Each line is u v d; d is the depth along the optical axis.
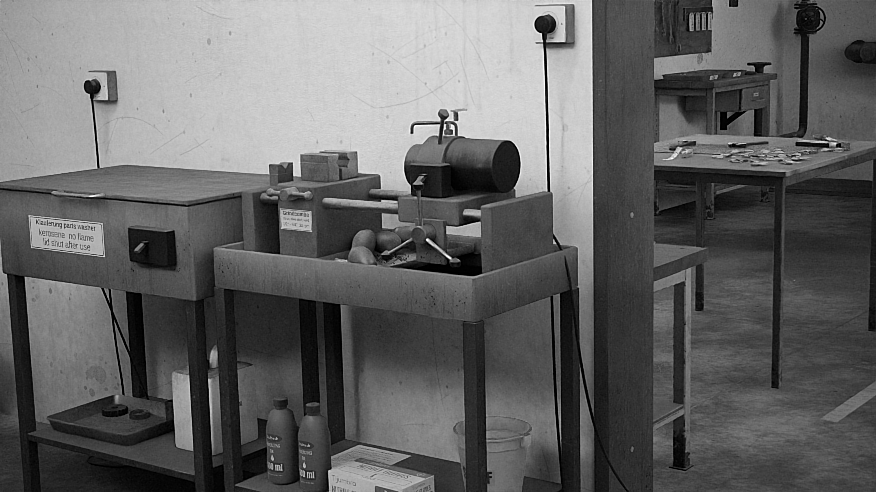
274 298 4.051
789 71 10.663
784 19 10.621
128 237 3.534
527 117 3.452
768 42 10.412
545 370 3.537
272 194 3.370
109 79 4.273
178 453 3.770
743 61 10.077
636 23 3.394
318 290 3.245
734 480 4.043
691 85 8.667
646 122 3.478
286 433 3.477
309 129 3.873
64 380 4.676
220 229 3.535
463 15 3.516
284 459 3.486
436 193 3.140
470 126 3.556
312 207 3.336
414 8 3.601
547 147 3.360
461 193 3.211
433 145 3.200
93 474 4.232
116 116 4.326
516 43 3.438
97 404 4.157
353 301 3.187
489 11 3.469
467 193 3.209
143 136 4.269
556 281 3.255
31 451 4.001
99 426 4.020
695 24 9.357
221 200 3.533
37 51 4.498
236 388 3.492
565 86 3.375
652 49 3.472
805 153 5.314
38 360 4.742
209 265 3.514
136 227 3.516
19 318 3.929
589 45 3.320
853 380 5.056
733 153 5.363
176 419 3.794
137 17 4.204
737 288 6.695
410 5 3.607
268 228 3.502
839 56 10.420
